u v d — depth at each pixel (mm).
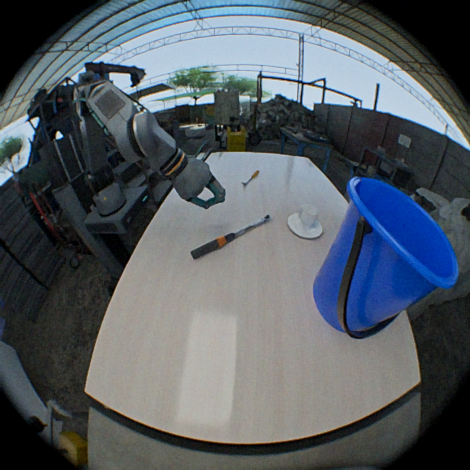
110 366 228
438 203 629
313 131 4826
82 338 802
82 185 560
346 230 229
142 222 1790
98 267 1315
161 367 250
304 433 140
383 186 243
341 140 4293
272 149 3923
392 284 144
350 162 3210
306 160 1085
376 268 164
